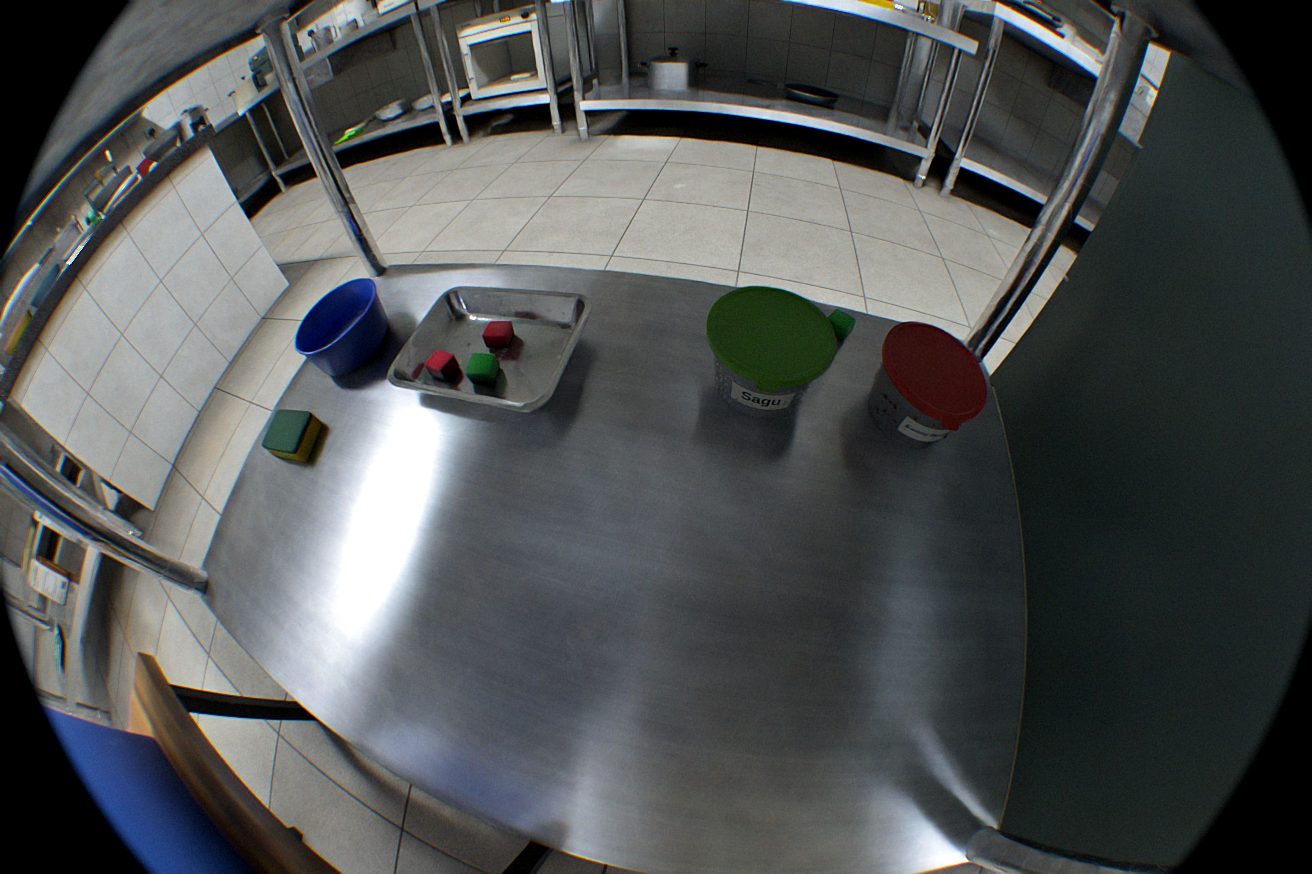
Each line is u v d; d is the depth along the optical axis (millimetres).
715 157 1258
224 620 292
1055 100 930
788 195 1102
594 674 311
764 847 217
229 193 645
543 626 333
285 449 396
